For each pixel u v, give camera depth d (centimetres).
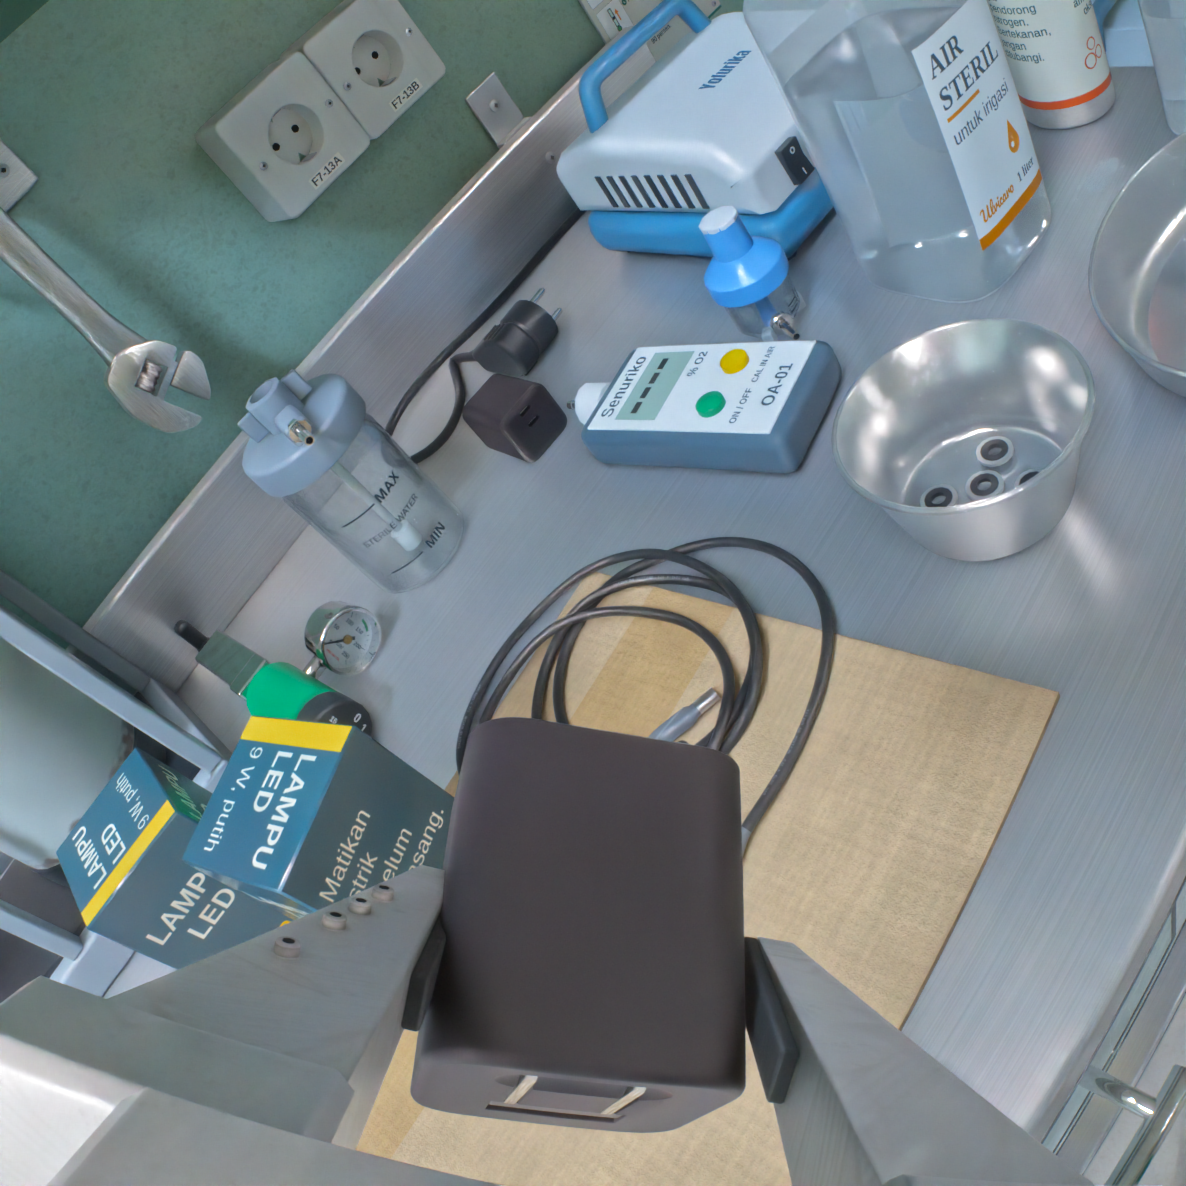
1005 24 45.8
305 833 30.3
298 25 58.9
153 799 36.9
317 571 63.1
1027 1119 24.6
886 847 31.8
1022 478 37.2
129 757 39.8
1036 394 37.3
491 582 52.5
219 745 54.8
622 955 10.6
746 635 40.5
